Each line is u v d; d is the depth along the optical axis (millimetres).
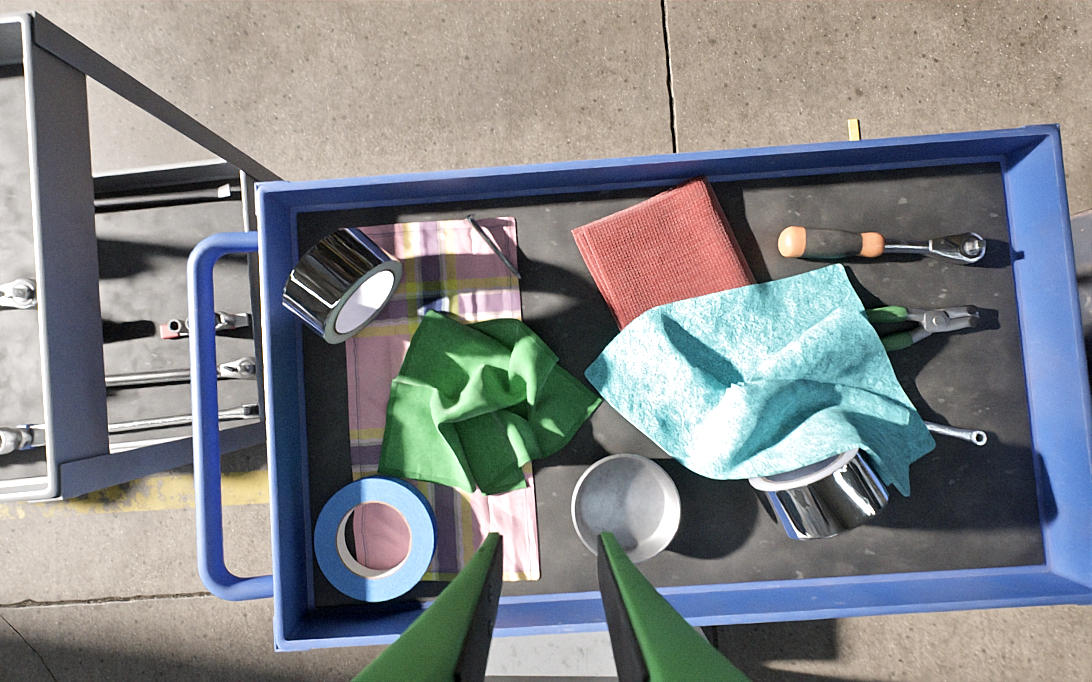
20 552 1381
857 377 511
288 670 1352
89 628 1368
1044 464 514
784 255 521
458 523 526
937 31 1391
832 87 1390
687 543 521
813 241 505
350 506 511
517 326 515
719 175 539
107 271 880
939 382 523
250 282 824
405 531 527
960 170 532
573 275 536
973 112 1379
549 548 524
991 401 521
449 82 1414
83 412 503
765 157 496
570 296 535
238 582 500
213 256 514
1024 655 1314
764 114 1391
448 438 484
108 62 574
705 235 524
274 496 483
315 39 1427
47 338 475
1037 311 510
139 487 1382
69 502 1384
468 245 539
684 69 1401
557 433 515
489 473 521
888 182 533
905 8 1396
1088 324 990
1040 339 509
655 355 509
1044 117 1374
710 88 1397
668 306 522
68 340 495
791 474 508
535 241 538
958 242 512
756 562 519
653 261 529
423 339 527
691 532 522
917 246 513
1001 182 531
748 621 469
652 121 1397
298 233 544
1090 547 475
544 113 1404
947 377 523
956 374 523
